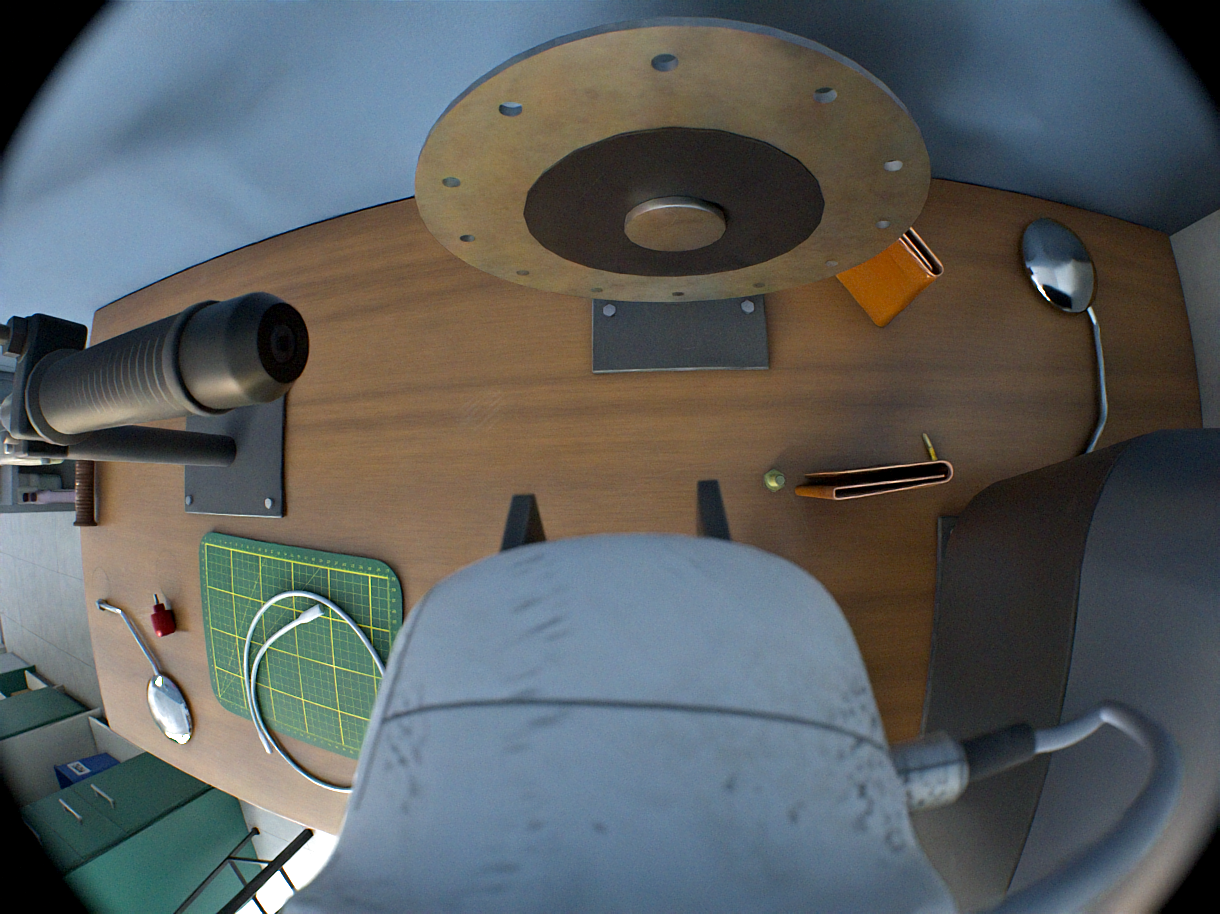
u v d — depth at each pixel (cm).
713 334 39.3
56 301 44.0
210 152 29.0
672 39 12.0
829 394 38.7
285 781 43.8
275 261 45.5
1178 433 11.9
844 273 37.2
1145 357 34.5
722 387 39.7
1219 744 6.5
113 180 27.0
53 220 27.8
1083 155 28.0
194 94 22.0
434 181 19.6
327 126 30.5
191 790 116.1
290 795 43.7
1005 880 13.9
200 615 45.6
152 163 27.3
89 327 56.8
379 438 43.0
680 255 28.7
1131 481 12.6
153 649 47.0
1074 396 35.7
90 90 16.6
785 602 6.1
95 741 138.0
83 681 149.6
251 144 29.9
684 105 15.4
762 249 27.4
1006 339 36.8
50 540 154.6
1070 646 14.1
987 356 37.1
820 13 21.8
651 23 11.5
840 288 38.8
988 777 18.5
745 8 22.4
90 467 47.6
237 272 46.3
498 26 23.7
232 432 44.7
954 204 37.6
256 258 46.0
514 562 6.6
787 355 39.2
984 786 18.6
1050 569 16.2
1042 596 16.6
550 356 41.4
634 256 28.9
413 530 42.3
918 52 23.3
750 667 5.1
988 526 23.7
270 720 43.7
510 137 17.1
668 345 39.7
